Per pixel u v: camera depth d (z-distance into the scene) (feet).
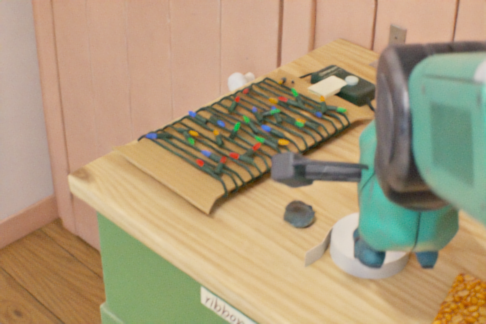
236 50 4.299
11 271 6.139
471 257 2.534
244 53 4.265
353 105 3.171
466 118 0.882
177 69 4.714
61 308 5.834
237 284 2.426
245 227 2.647
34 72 5.958
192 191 2.699
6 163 6.098
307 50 3.944
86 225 6.297
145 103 5.075
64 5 5.294
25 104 6.014
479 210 0.853
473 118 0.852
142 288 2.900
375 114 1.514
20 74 5.867
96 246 6.320
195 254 2.533
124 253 2.888
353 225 2.564
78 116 5.721
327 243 2.567
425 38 3.488
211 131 2.951
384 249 1.742
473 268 2.491
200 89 4.639
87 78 5.440
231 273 2.465
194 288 2.649
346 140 3.077
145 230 2.641
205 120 2.995
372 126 1.783
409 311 2.337
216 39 4.375
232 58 4.346
